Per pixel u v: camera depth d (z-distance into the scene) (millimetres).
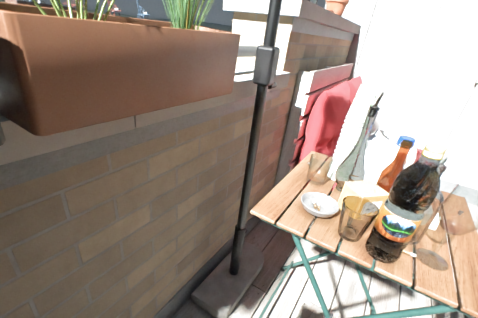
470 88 2064
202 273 1282
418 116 2312
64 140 465
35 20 302
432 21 2046
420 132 2346
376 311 1282
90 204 604
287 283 1375
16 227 485
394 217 553
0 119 389
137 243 794
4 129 386
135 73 441
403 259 624
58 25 323
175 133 769
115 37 388
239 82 898
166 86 511
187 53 524
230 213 1336
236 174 1234
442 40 2054
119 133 599
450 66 2082
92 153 558
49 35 319
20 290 533
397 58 2247
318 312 1246
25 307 555
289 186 876
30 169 466
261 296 1291
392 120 2410
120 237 723
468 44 1984
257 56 832
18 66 309
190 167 893
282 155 1696
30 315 571
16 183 455
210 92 640
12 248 491
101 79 395
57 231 557
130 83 440
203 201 1052
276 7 764
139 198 734
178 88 541
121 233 721
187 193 933
